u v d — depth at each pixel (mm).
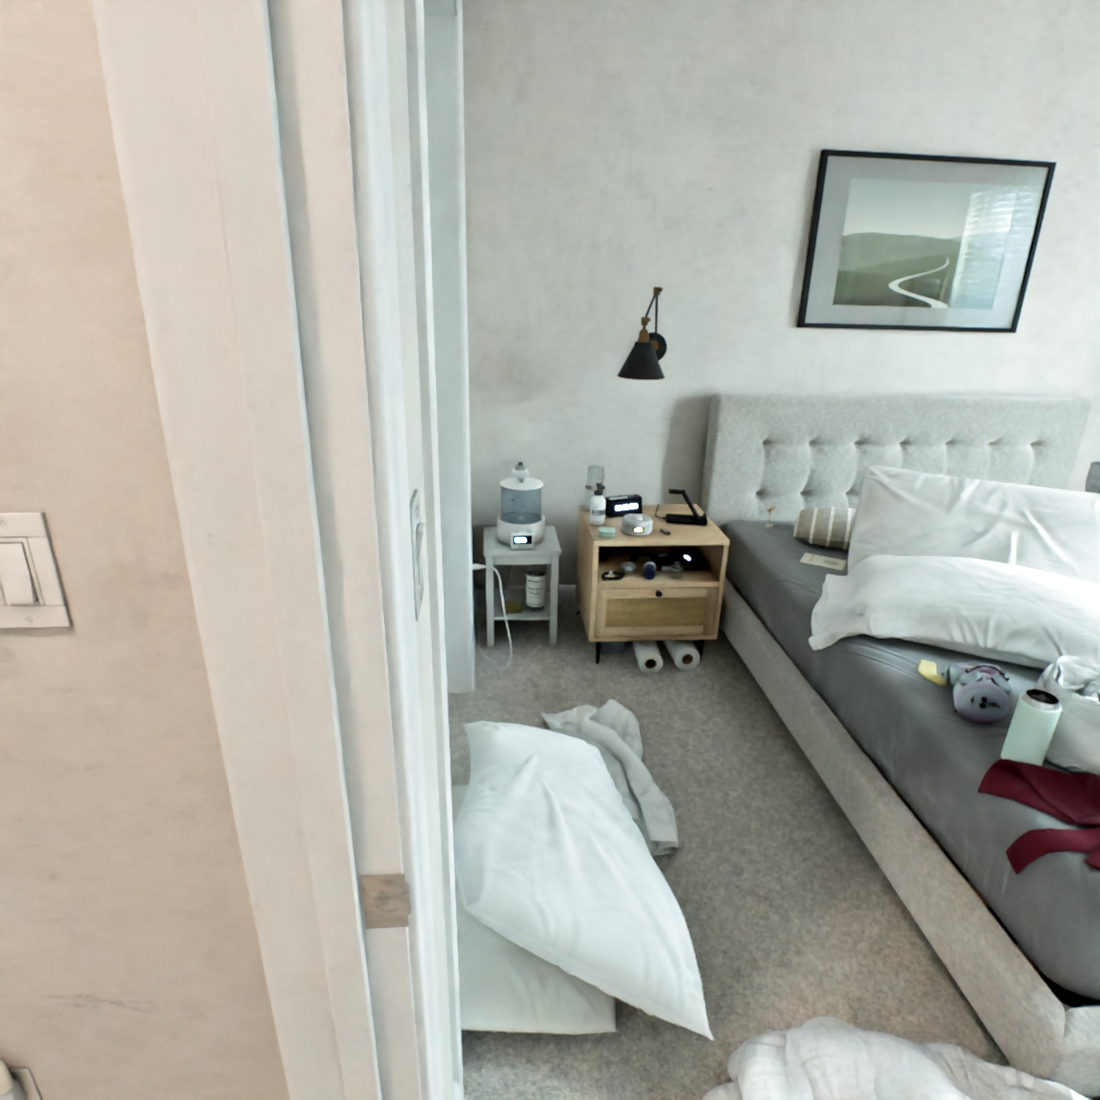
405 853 572
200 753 720
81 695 685
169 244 391
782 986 1487
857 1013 1431
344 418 435
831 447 2950
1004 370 3005
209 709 702
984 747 1529
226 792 740
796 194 2682
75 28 489
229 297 404
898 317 2864
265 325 401
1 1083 839
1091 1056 1125
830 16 2470
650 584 2584
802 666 2236
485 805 1518
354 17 363
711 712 2442
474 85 2467
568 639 2917
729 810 1989
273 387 414
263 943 596
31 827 738
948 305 2863
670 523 2700
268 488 436
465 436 2190
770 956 1554
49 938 797
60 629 658
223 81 356
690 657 2711
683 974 1313
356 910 571
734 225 2706
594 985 1391
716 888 1730
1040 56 2566
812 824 1941
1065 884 1213
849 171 2645
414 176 697
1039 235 2775
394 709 520
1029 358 2994
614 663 2742
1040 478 3069
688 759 2199
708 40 2470
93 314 560
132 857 763
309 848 543
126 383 581
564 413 2926
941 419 2928
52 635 659
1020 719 1435
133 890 780
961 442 2994
